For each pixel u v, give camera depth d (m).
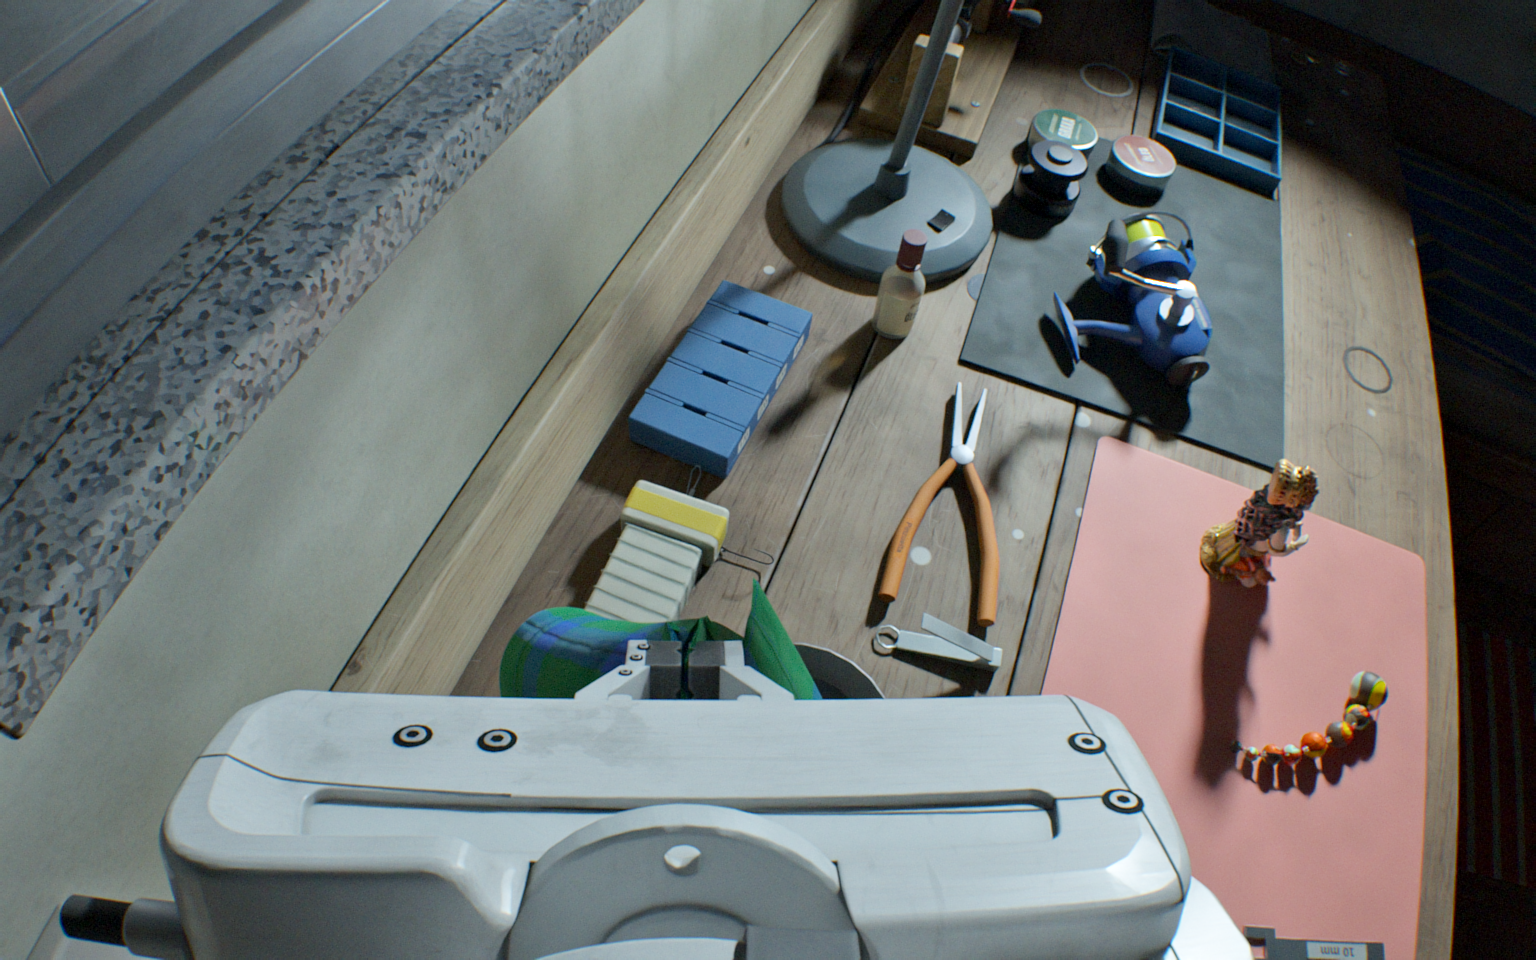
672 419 0.585
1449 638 0.571
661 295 0.614
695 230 0.633
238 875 0.131
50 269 0.222
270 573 0.336
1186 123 0.871
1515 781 1.422
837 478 0.602
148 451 0.218
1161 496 0.612
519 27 0.337
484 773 0.175
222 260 0.257
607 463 0.593
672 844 0.144
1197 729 0.519
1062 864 0.156
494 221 0.411
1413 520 0.625
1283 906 0.462
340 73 0.298
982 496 0.590
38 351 0.219
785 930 0.105
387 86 0.310
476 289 0.418
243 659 0.335
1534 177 1.706
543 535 0.557
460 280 0.402
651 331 0.621
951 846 0.161
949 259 0.705
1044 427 0.641
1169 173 0.784
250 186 0.276
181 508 0.232
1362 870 0.475
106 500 0.209
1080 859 0.157
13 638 0.186
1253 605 0.570
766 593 0.553
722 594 0.548
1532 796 1.405
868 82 0.863
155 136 0.248
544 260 0.475
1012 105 0.865
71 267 0.222
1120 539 0.590
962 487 0.607
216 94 0.265
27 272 0.220
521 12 0.343
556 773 0.177
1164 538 0.593
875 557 0.572
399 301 0.361
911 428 0.630
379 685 0.411
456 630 0.477
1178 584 0.574
